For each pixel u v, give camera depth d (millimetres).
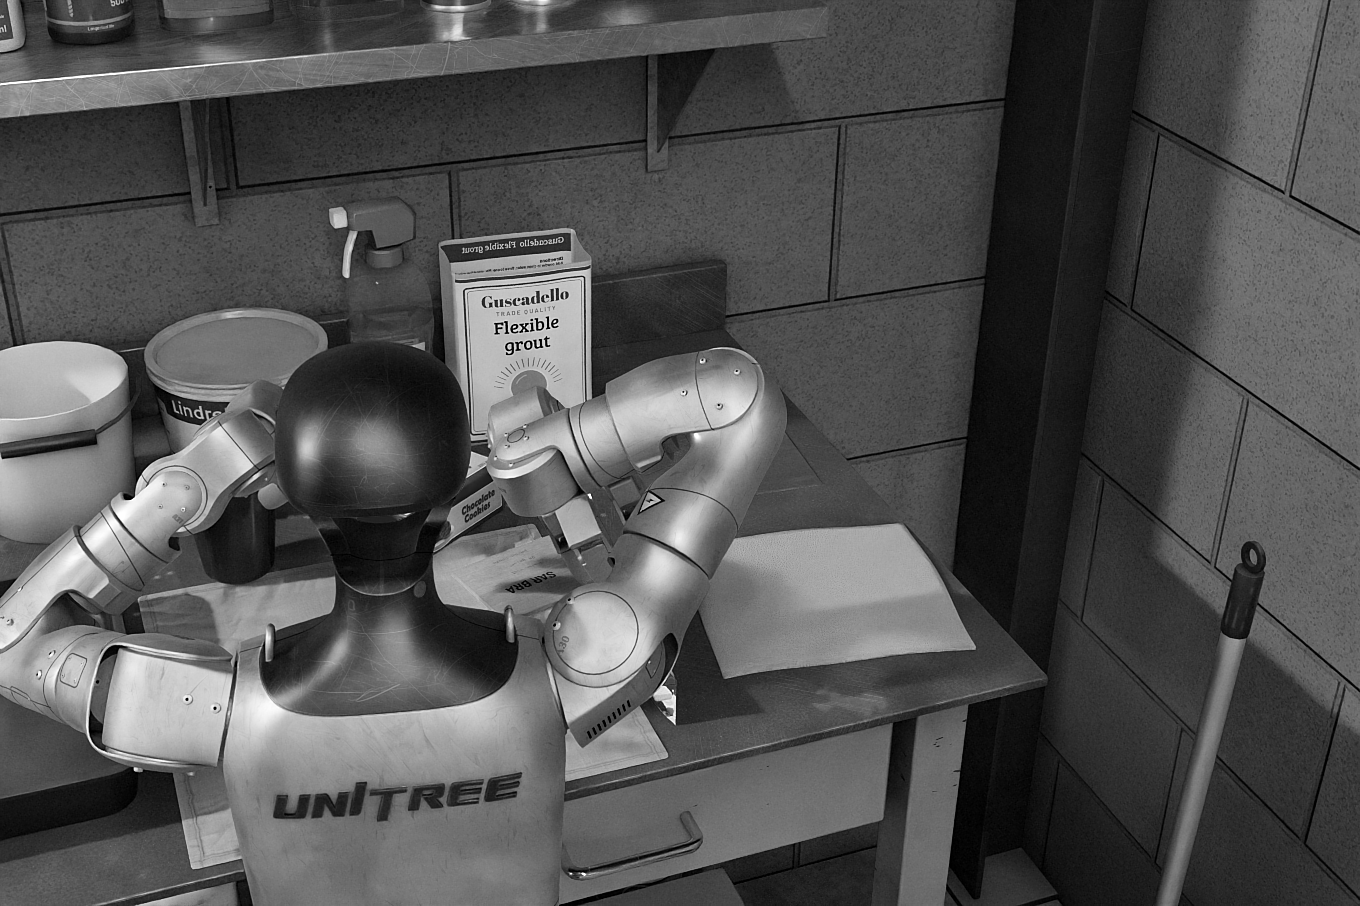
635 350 1932
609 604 1070
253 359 1624
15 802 1212
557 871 1107
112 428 1554
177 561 1548
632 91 1826
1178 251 1932
